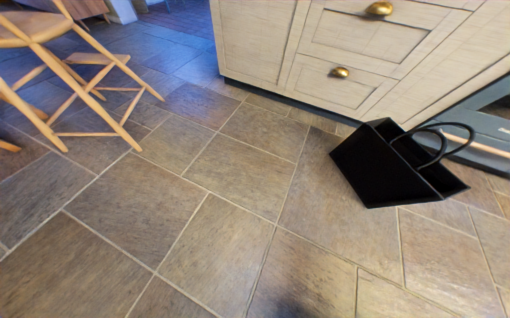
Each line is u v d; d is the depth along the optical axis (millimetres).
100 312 525
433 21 553
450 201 844
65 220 673
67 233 646
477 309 594
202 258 628
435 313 580
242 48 955
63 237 637
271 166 896
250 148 960
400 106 835
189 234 673
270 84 1074
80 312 522
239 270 614
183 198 759
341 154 871
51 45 1511
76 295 544
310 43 773
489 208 836
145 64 1428
